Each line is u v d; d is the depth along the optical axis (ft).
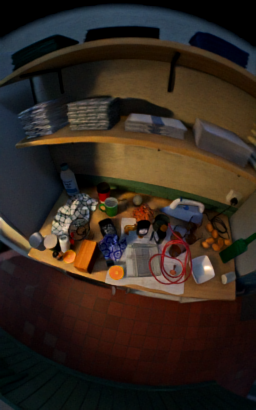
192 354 3.419
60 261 2.320
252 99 0.662
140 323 4.199
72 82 1.196
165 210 2.752
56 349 3.564
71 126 1.309
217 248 2.297
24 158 1.833
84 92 1.369
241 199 2.317
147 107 1.484
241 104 0.852
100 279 2.182
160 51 0.424
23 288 4.658
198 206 2.461
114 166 2.639
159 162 2.313
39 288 4.720
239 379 2.064
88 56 0.606
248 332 3.390
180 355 3.463
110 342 3.854
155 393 2.343
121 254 2.359
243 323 3.686
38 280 4.887
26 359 2.652
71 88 1.295
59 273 5.071
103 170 2.788
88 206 2.887
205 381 2.589
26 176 2.034
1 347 2.385
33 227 2.581
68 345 3.704
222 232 2.596
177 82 1.006
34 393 1.218
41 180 2.481
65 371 2.910
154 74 0.986
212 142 1.079
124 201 2.988
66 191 3.033
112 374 3.176
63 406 1.161
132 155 2.326
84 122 1.266
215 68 0.416
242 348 3.045
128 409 1.496
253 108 0.778
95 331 4.041
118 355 3.594
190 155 1.154
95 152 2.418
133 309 4.460
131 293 4.750
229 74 0.389
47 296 4.590
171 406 1.504
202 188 2.504
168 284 2.095
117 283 2.149
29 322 3.981
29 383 1.513
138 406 1.645
